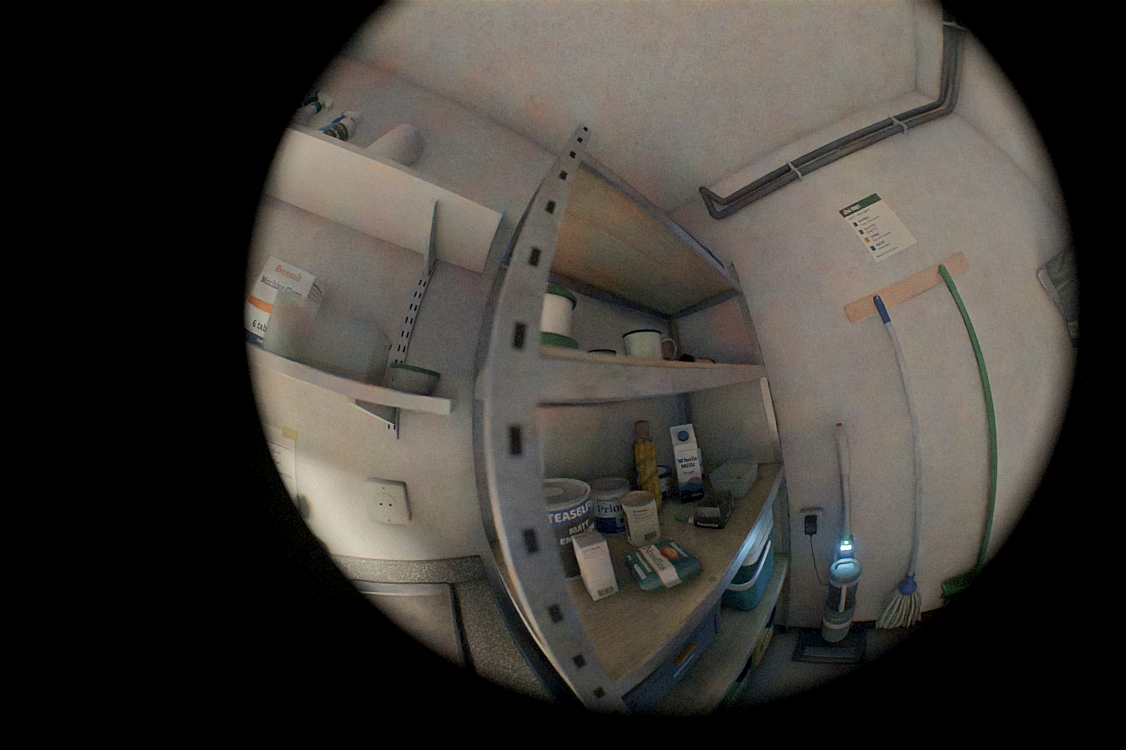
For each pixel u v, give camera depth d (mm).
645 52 435
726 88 589
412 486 132
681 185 1102
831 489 403
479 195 459
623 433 596
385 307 208
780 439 587
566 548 172
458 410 284
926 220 364
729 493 364
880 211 501
